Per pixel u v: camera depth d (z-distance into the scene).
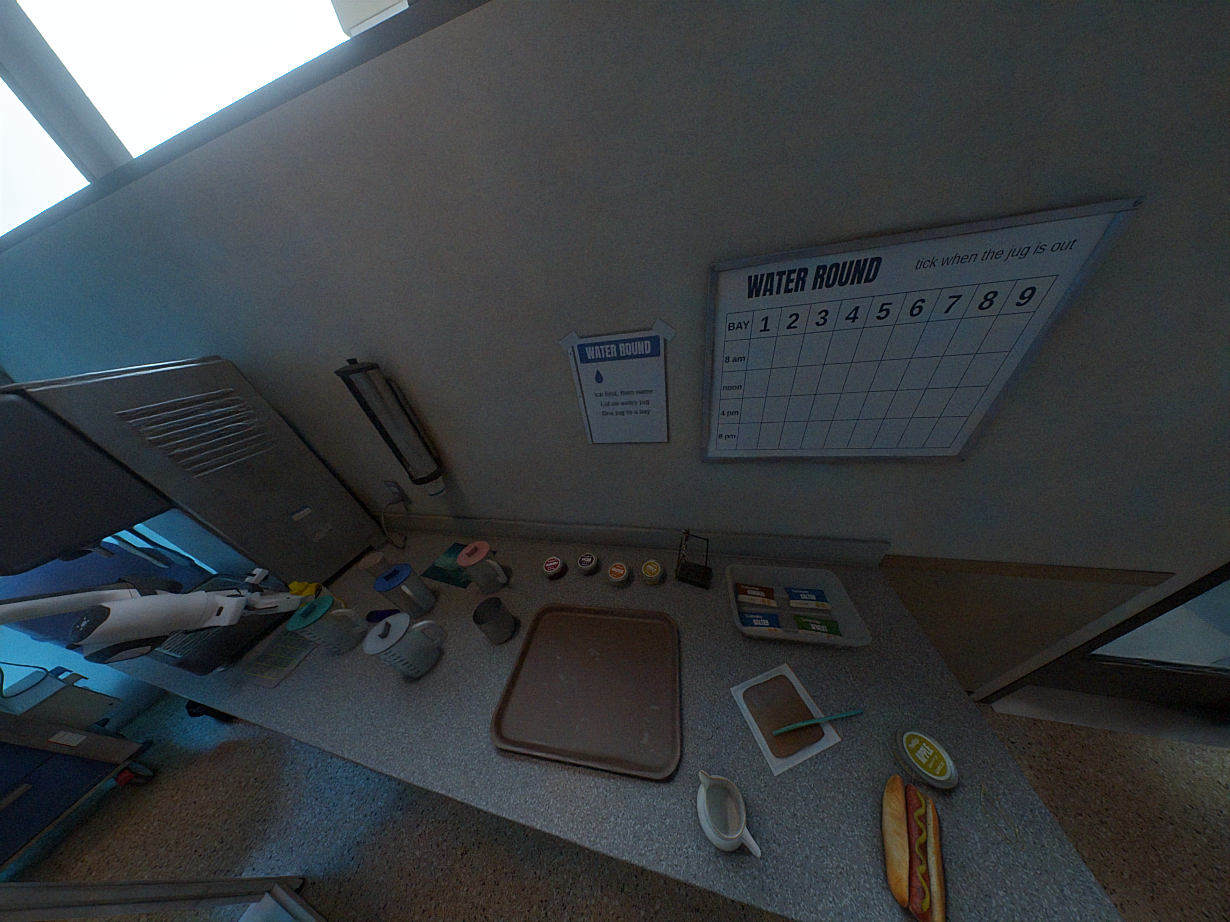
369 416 0.758
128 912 0.638
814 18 0.330
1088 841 0.837
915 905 0.346
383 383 0.730
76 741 1.076
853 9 0.321
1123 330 0.431
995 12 0.304
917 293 0.448
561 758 0.520
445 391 0.763
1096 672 1.030
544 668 0.674
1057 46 0.308
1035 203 0.377
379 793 1.128
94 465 0.584
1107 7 0.289
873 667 0.597
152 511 0.652
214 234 0.633
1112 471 0.549
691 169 0.425
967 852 0.394
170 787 1.216
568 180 0.461
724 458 0.689
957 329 0.464
